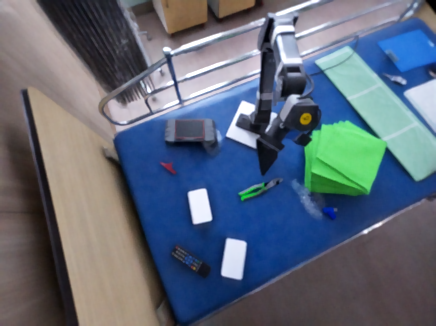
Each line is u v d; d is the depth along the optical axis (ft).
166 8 5.572
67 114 2.308
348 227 2.482
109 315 1.546
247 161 2.734
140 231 2.936
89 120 3.935
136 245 2.584
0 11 2.536
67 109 3.217
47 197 1.506
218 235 2.442
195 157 2.764
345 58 3.229
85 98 4.262
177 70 6.182
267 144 1.675
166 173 2.685
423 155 2.720
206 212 2.406
